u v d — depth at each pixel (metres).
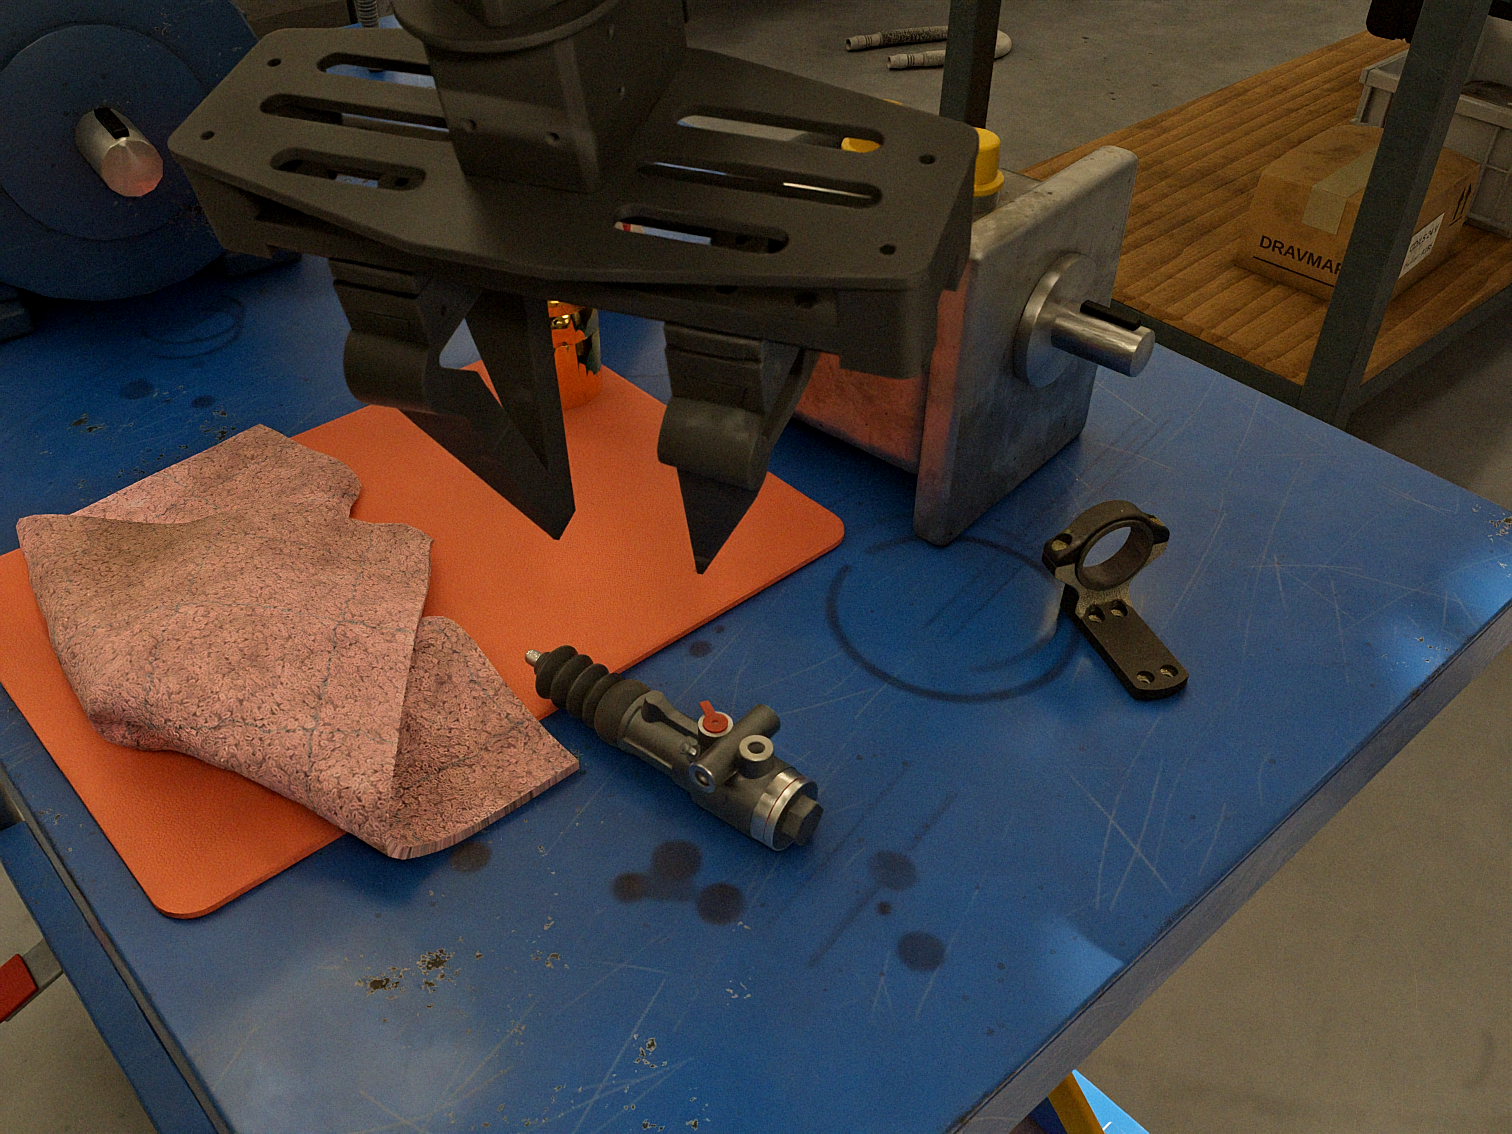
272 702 0.403
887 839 0.413
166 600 0.436
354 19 1.023
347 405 0.590
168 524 0.497
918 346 0.237
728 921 0.389
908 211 0.232
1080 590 0.479
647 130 0.251
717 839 0.411
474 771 0.424
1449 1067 1.190
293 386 0.601
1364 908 1.320
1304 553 0.522
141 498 0.525
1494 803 1.425
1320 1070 1.187
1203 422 0.591
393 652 0.433
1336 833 1.391
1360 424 1.976
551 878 0.399
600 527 0.523
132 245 0.597
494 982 0.372
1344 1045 1.206
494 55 0.223
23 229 0.567
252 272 0.680
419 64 0.270
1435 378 2.078
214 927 0.384
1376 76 1.997
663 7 0.249
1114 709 0.456
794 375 0.295
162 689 0.401
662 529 0.523
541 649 0.470
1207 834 0.416
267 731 0.398
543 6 0.214
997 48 3.096
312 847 0.403
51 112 0.544
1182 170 2.124
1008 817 0.420
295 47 0.277
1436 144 1.454
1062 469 0.562
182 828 0.407
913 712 0.454
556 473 0.334
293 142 0.258
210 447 0.564
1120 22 3.336
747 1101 0.347
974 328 0.459
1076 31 3.278
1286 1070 1.186
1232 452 0.574
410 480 0.544
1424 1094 1.170
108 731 0.412
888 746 0.442
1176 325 1.776
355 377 0.283
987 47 1.847
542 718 0.448
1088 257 0.491
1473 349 2.148
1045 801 0.425
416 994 0.369
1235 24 3.342
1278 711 0.457
